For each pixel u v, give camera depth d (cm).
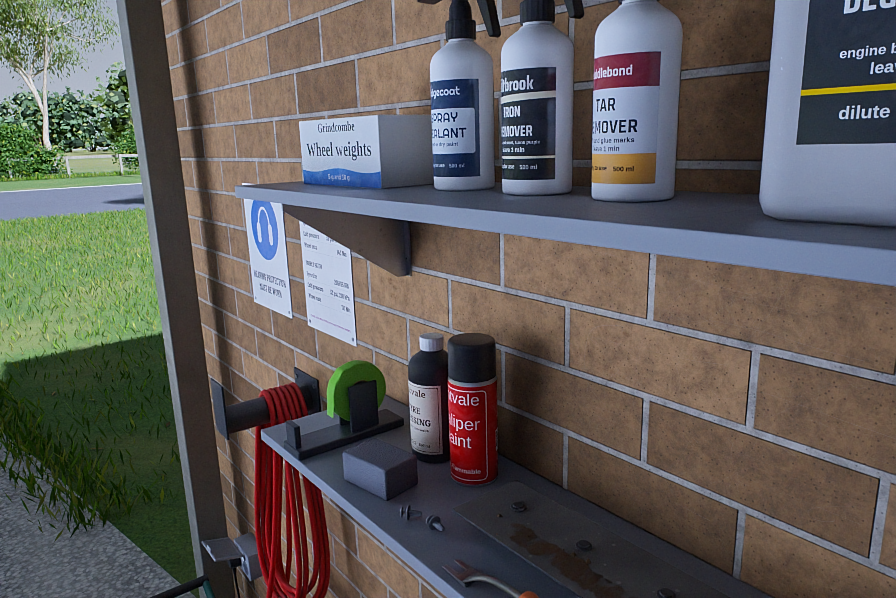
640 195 55.6
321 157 91.8
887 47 35.5
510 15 80.7
